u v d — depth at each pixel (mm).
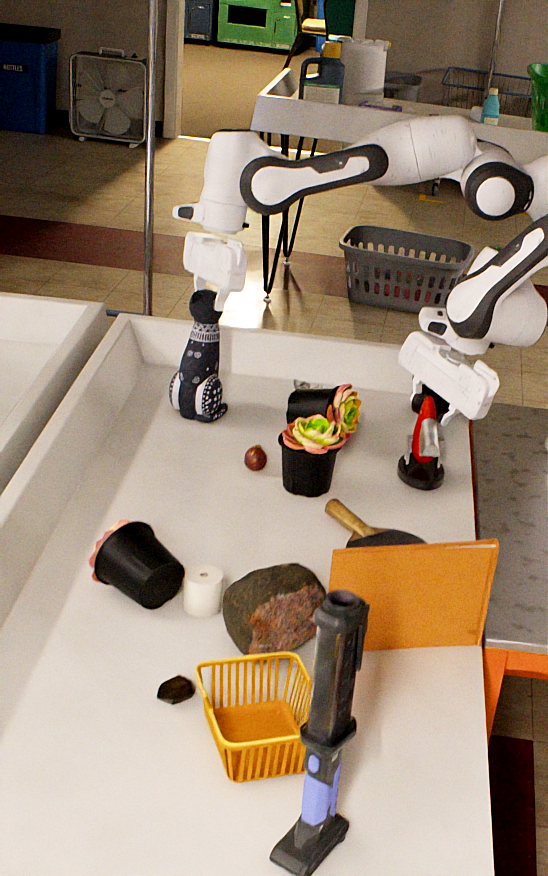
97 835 1361
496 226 6788
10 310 2521
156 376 2445
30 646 1642
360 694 1635
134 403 2327
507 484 2283
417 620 1711
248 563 1883
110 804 1405
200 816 1406
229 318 5092
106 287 5258
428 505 2108
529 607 1928
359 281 5354
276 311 5224
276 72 10254
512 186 2045
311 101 4749
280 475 2141
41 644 1649
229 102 8944
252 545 1930
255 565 1880
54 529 1900
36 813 1378
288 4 10790
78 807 1395
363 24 7261
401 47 7331
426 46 7314
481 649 1757
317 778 1297
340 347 2498
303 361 2500
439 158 2064
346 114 4759
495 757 2864
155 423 2262
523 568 2028
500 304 1864
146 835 1370
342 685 1232
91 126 7764
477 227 6724
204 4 10850
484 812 1465
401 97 7053
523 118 5371
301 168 2024
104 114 7718
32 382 2172
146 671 1625
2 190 6376
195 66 10113
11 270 5323
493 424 2508
